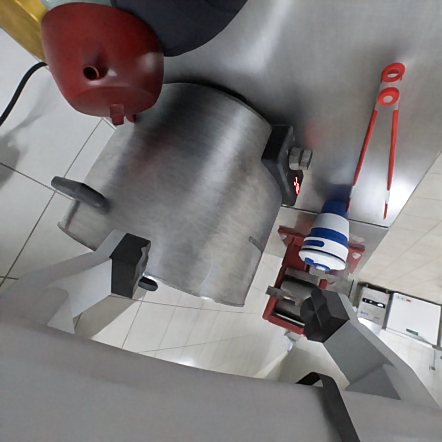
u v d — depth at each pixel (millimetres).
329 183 370
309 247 385
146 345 757
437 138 204
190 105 241
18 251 385
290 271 732
